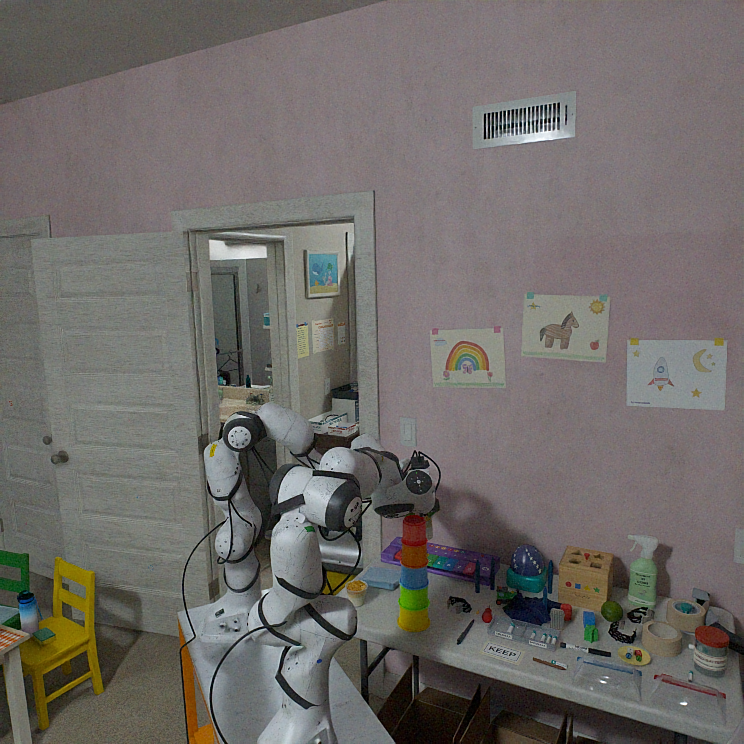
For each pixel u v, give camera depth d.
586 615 1.794
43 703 2.420
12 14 2.145
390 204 2.233
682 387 1.860
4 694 2.646
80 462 3.033
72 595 2.655
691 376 1.843
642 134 1.810
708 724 1.401
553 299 2.004
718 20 1.677
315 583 1.303
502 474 2.183
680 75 1.741
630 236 1.868
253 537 1.871
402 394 2.328
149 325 2.792
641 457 1.949
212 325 2.881
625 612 1.874
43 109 3.062
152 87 2.695
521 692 2.277
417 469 1.775
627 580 2.028
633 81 1.800
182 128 2.648
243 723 1.534
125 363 2.866
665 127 1.779
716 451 1.843
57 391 3.003
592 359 1.974
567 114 1.897
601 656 1.663
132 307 2.803
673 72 1.748
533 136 1.955
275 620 1.336
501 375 2.127
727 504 1.850
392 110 2.175
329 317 4.175
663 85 1.765
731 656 1.645
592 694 1.520
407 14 2.096
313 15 2.230
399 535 2.430
